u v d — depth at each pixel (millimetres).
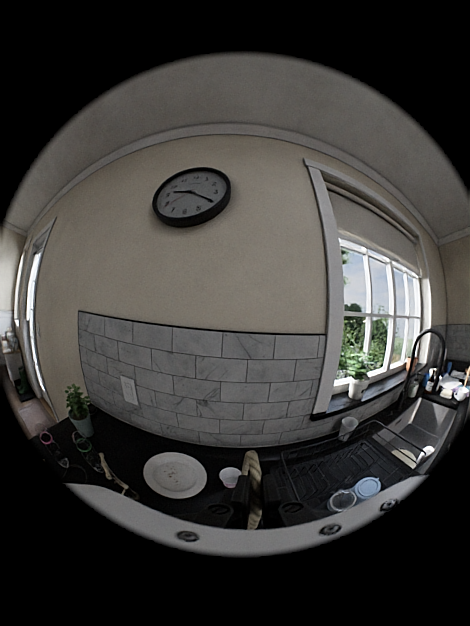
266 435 403
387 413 380
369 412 430
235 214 452
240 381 413
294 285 447
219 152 474
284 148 501
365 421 405
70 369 362
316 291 451
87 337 382
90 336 384
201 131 463
